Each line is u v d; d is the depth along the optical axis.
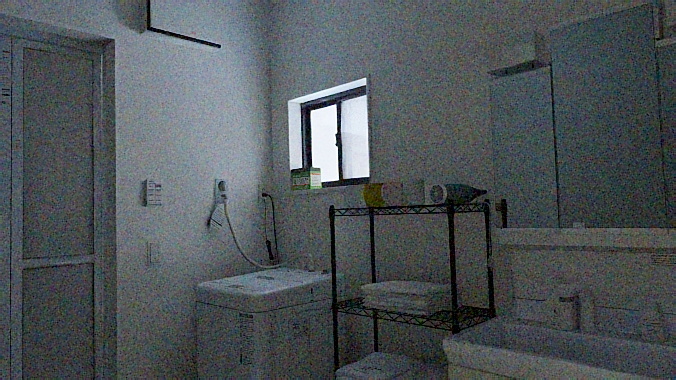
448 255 2.038
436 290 1.835
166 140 2.444
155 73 2.425
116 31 2.301
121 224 2.263
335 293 2.075
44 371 2.126
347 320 2.450
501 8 1.887
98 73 2.353
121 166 2.279
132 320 2.272
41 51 2.194
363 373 1.891
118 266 2.231
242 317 2.030
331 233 2.089
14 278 2.060
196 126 2.567
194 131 2.557
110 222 2.285
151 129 2.393
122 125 2.294
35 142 2.156
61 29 2.150
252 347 1.988
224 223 2.651
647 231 1.429
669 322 1.459
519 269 1.797
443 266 2.055
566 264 1.679
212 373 2.193
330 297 2.267
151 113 2.398
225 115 2.697
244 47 2.815
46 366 2.133
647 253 1.508
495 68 1.760
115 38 2.284
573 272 1.662
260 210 2.825
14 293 2.057
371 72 2.362
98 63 2.354
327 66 2.585
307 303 2.168
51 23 2.095
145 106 2.379
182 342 2.439
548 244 1.650
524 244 1.710
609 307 1.582
